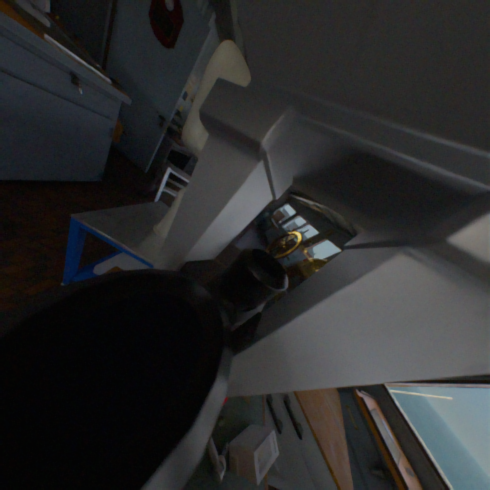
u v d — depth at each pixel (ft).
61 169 3.158
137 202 5.106
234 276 0.228
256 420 1.273
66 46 2.143
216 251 0.173
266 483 1.050
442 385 3.644
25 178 2.803
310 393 2.451
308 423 2.043
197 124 0.791
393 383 4.131
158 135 5.609
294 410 2.176
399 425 3.547
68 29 4.316
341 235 10.320
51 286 2.372
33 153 2.600
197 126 0.803
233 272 0.232
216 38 6.444
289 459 2.133
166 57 4.295
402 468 2.669
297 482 2.032
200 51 4.157
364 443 2.791
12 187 2.766
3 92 1.896
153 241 1.887
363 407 3.104
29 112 2.193
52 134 2.589
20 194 2.793
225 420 1.095
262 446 0.956
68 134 2.762
